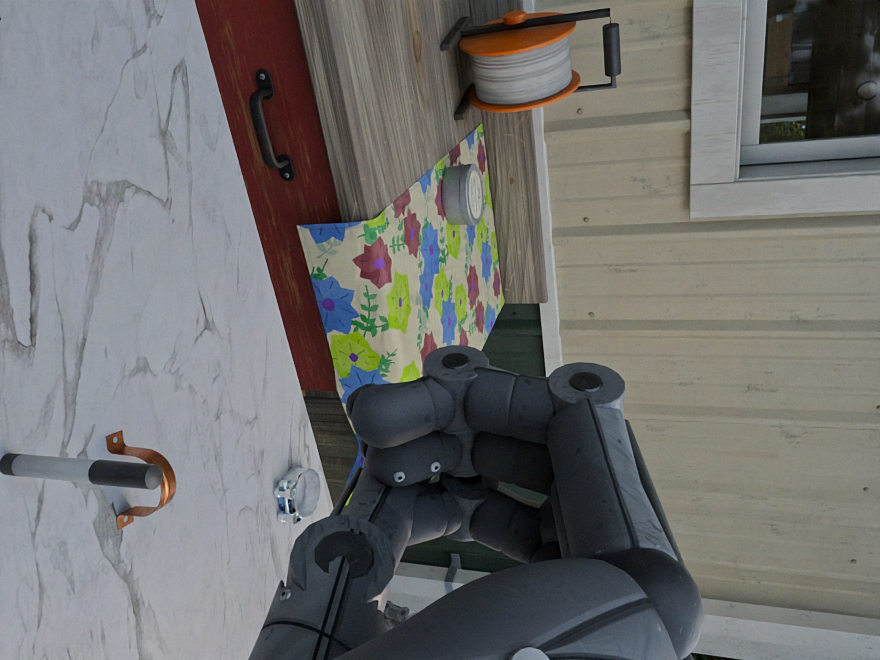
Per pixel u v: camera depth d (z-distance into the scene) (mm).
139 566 637
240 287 784
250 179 934
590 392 141
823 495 1619
